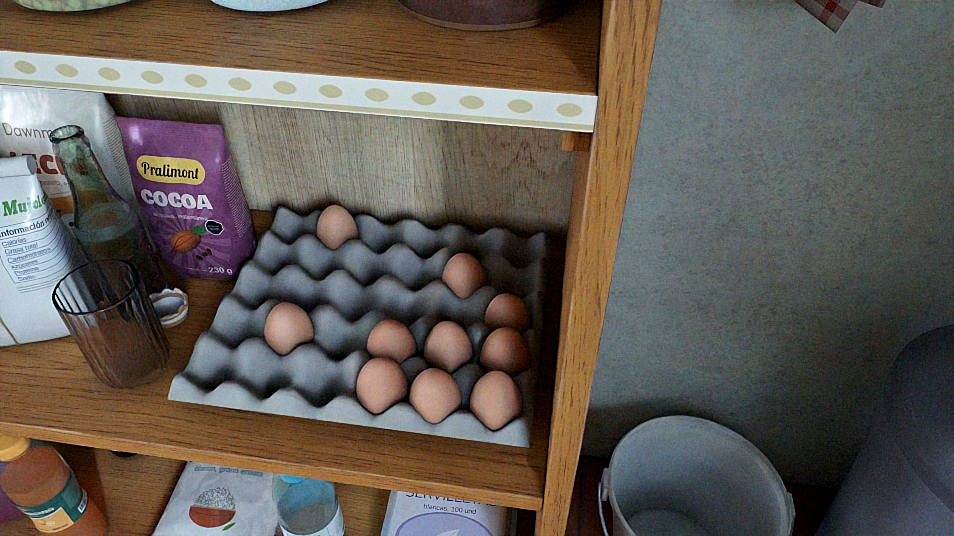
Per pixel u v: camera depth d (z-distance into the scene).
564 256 0.736
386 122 0.692
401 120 0.688
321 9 0.368
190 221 0.651
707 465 0.937
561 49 0.332
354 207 0.772
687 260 0.793
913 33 0.593
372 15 0.362
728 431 0.899
